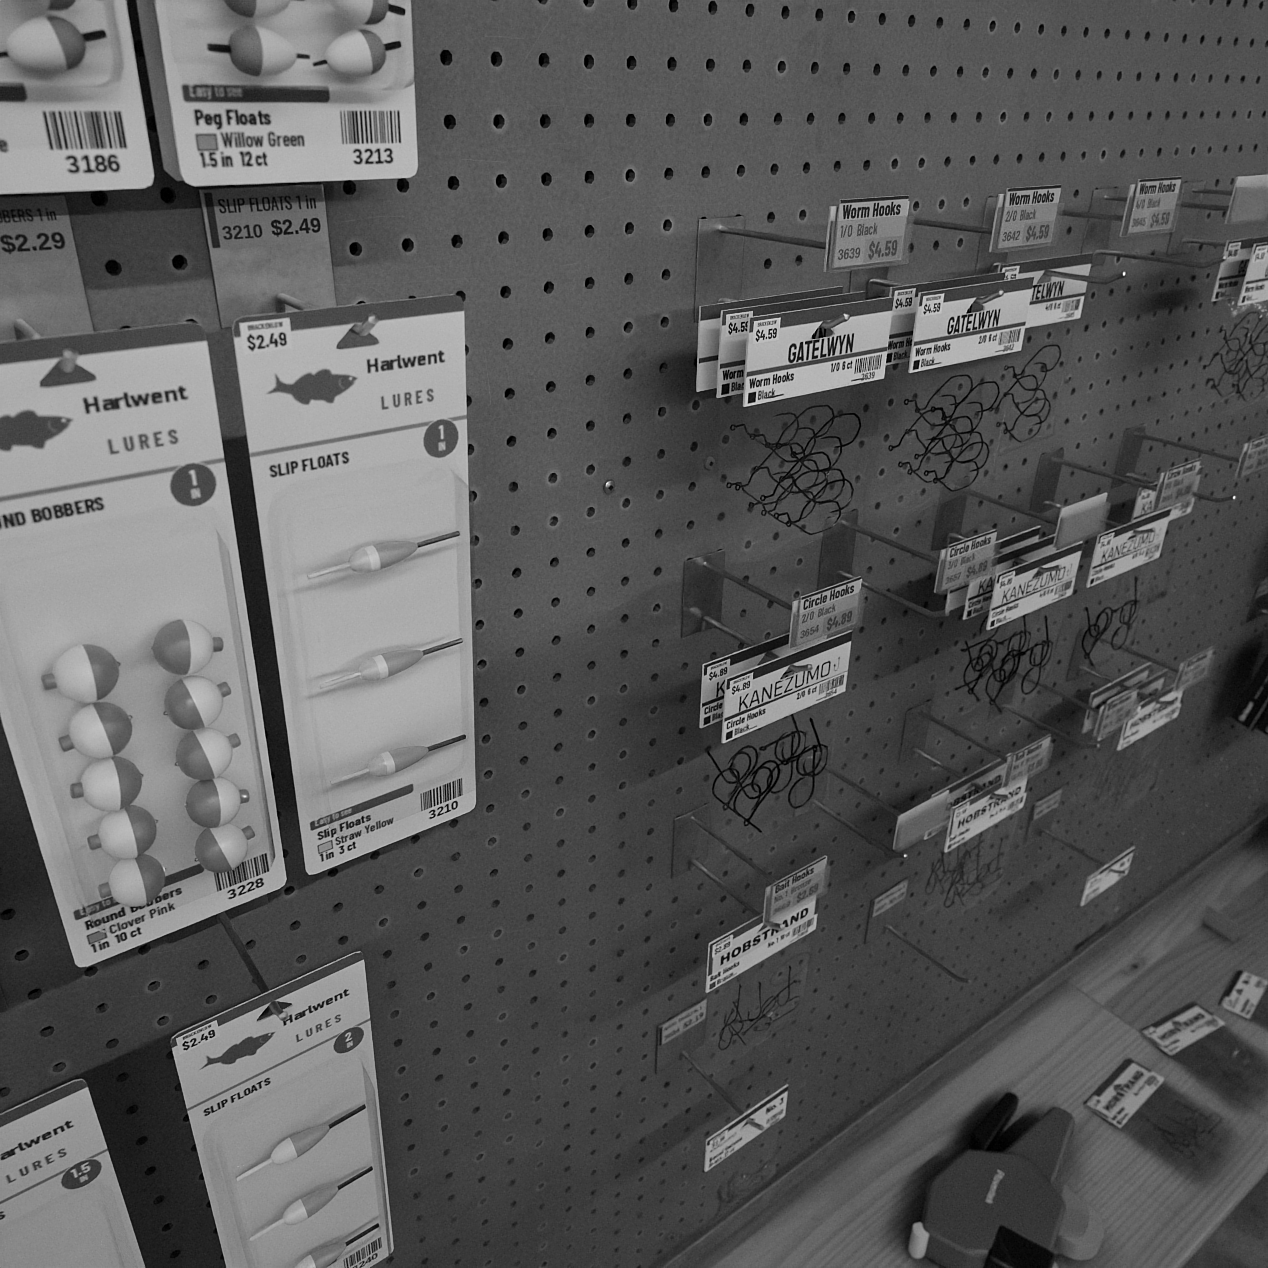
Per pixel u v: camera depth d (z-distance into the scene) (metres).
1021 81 0.691
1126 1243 1.091
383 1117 0.699
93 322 0.421
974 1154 1.132
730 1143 0.825
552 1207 0.862
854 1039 1.082
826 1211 1.117
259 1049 0.508
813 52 0.582
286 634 0.440
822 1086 1.078
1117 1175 1.159
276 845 0.487
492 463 0.558
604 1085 0.841
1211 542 1.148
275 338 0.384
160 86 0.383
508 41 0.478
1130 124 0.779
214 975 0.575
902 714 0.900
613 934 0.774
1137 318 0.890
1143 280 0.870
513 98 0.490
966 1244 1.043
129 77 0.351
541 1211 0.855
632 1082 0.863
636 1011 0.829
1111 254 0.799
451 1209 0.781
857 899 0.975
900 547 0.711
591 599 0.636
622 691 0.685
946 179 0.684
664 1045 0.868
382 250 0.480
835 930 0.972
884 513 0.778
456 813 0.548
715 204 0.581
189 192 0.424
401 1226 0.754
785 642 0.662
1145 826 1.359
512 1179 0.814
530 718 0.643
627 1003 0.817
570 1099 0.820
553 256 0.533
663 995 0.843
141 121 0.358
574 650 0.644
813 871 0.698
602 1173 0.888
